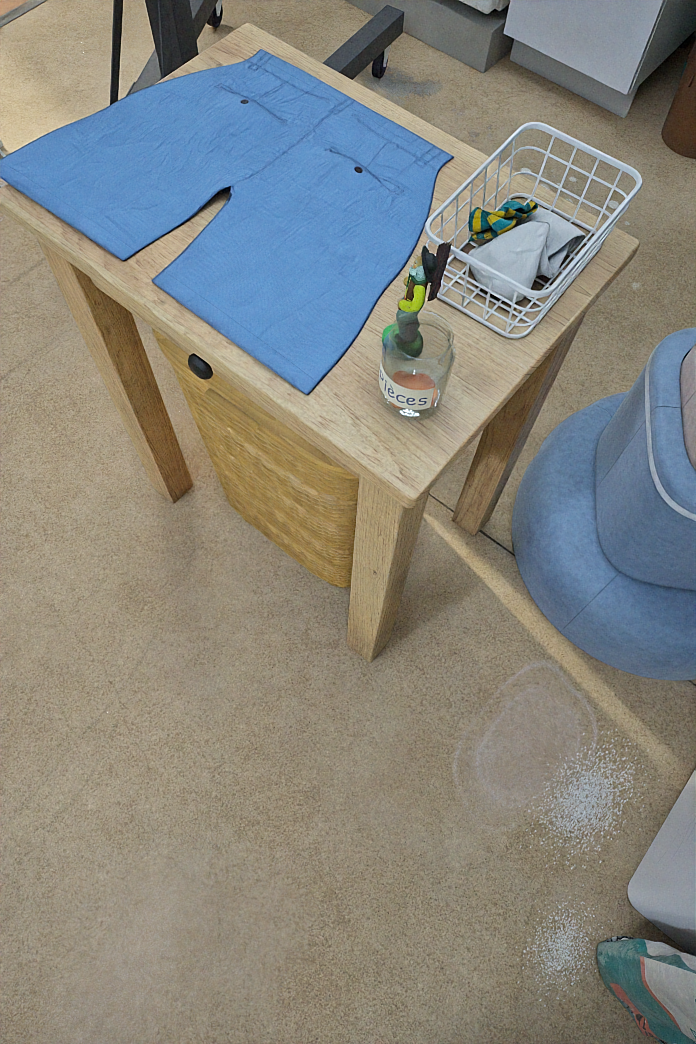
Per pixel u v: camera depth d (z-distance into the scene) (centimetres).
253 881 121.3
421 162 88.1
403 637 139.7
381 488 71.8
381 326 77.9
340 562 128.9
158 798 126.4
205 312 77.3
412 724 132.8
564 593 130.7
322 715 133.1
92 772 127.9
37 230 82.9
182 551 146.0
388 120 91.0
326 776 128.6
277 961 116.6
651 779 129.9
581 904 121.2
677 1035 102.2
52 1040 111.4
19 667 135.4
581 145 78.5
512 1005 114.9
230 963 116.3
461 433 72.5
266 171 86.7
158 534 147.5
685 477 103.5
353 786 128.1
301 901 120.3
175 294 78.3
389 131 90.1
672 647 124.4
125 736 130.6
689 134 193.3
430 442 72.0
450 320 78.5
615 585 125.8
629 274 180.4
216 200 85.2
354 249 81.8
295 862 122.7
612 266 82.4
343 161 86.6
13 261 177.0
